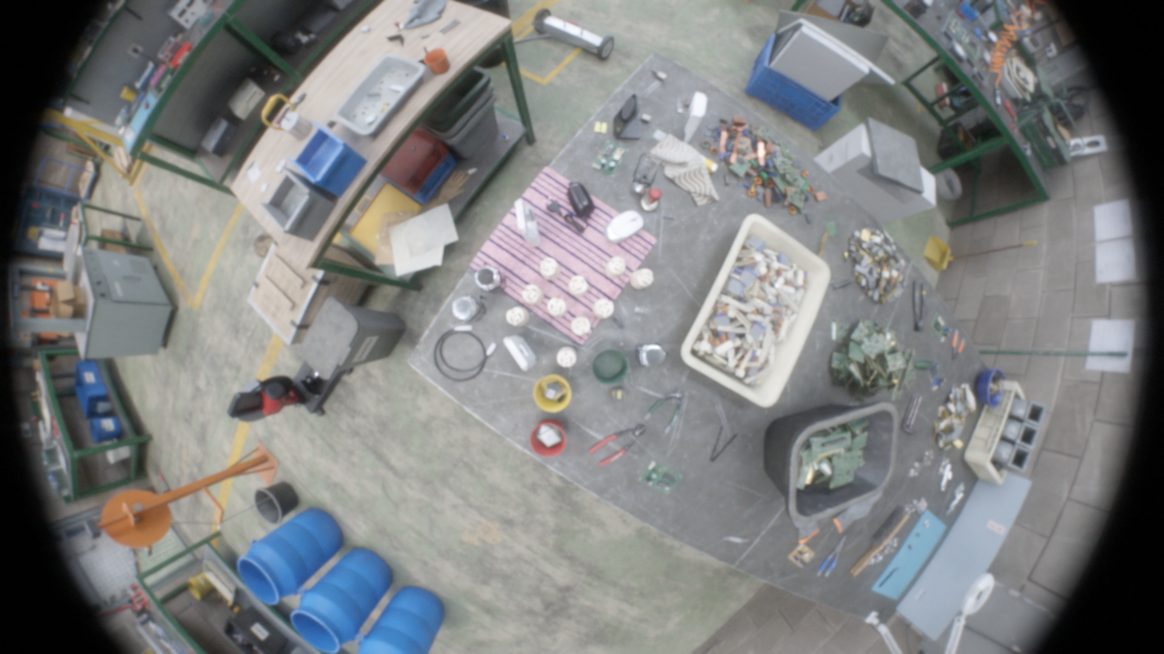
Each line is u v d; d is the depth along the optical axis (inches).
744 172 28.90
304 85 32.60
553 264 26.89
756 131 29.50
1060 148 24.47
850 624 35.95
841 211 29.55
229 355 62.97
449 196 56.97
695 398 28.74
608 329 28.97
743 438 28.59
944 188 62.67
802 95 57.45
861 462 23.35
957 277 57.54
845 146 41.17
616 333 28.96
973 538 23.62
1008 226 44.05
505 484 62.26
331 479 61.95
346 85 32.52
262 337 63.23
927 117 66.71
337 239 64.20
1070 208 26.16
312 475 61.92
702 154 29.68
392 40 32.55
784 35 50.47
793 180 28.47
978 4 46.01
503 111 58.66
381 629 44.60
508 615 60.74
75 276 32.41
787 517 28.21
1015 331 36.19
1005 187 46.66
